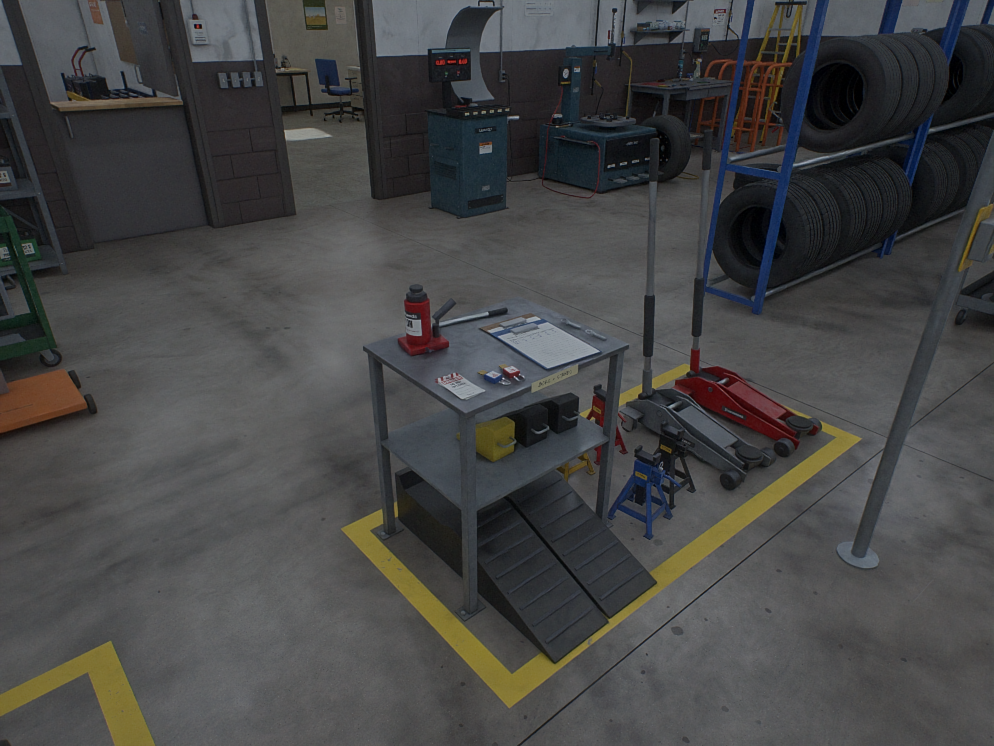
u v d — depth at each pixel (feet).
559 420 8.023
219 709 6.538
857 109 16.915
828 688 6.796
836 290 16.243
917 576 8.137
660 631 7.359
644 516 8.625
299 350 13.229
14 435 10.591
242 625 7.396
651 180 9.502
